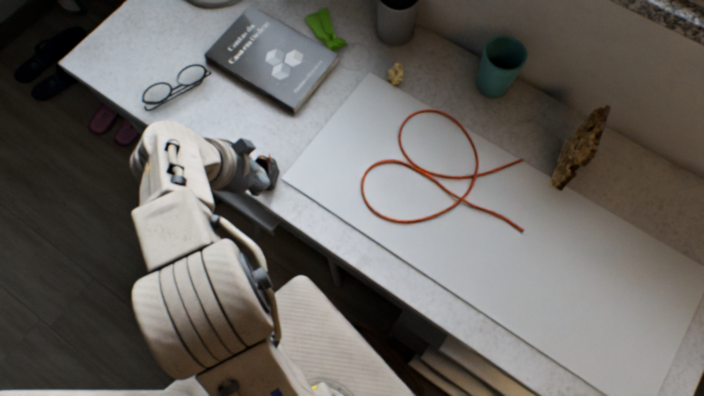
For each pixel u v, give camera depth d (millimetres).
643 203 781
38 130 1683
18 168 1632
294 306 678
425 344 989
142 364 1411
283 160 809
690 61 659
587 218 769
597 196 786
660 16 612
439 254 748
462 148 813
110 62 879
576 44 747
